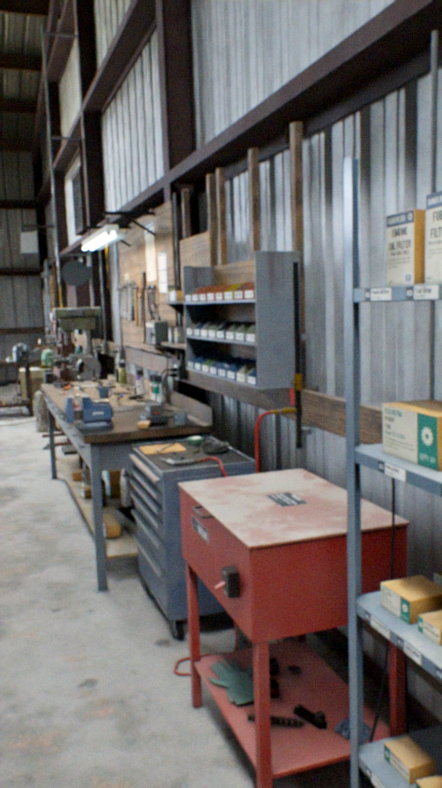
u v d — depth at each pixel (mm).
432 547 2481
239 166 3960
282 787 2321
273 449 3818
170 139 4706
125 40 5864
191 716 2730
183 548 2701
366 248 2778
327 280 3084
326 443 3195
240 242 4048
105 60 6416
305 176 3198
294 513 2257
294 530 2091
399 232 1431
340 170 2892
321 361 3182
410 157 2454
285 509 2303
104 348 7501
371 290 1454
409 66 2390
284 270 2837
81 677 3044
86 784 2370
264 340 2844
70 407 3982
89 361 6888
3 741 2621
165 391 5030
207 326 3578
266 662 2037
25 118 13729
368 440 2445
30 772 2442
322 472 3257
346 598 2098
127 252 6055
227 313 3696
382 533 2113
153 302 5234
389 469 1440
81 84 7947
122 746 2563
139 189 6398
